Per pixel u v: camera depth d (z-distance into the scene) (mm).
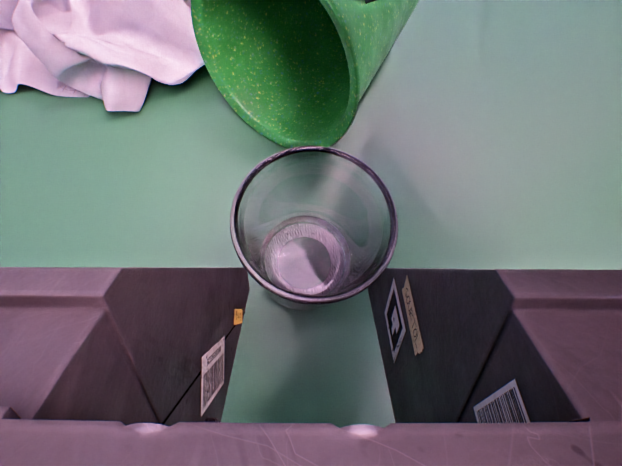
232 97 176
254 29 173
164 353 56
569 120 201
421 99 198
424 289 70
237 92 177
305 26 193
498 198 182
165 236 163
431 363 66
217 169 175
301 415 144
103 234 161
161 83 188
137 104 177
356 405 146
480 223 177
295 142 173
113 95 166
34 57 181
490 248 173
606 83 213
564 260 174
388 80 200
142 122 180
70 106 180
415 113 195
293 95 187
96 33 163
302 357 151
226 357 99
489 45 215
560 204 183
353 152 184
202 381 76
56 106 180
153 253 160
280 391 146
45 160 170
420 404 72
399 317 88
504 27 221
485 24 220
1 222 159
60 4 149
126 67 161
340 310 158
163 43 167
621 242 179
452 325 56
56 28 151
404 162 184
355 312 158
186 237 163
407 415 82
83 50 150
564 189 186
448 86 202
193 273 71
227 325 100
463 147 190
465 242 173
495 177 186
